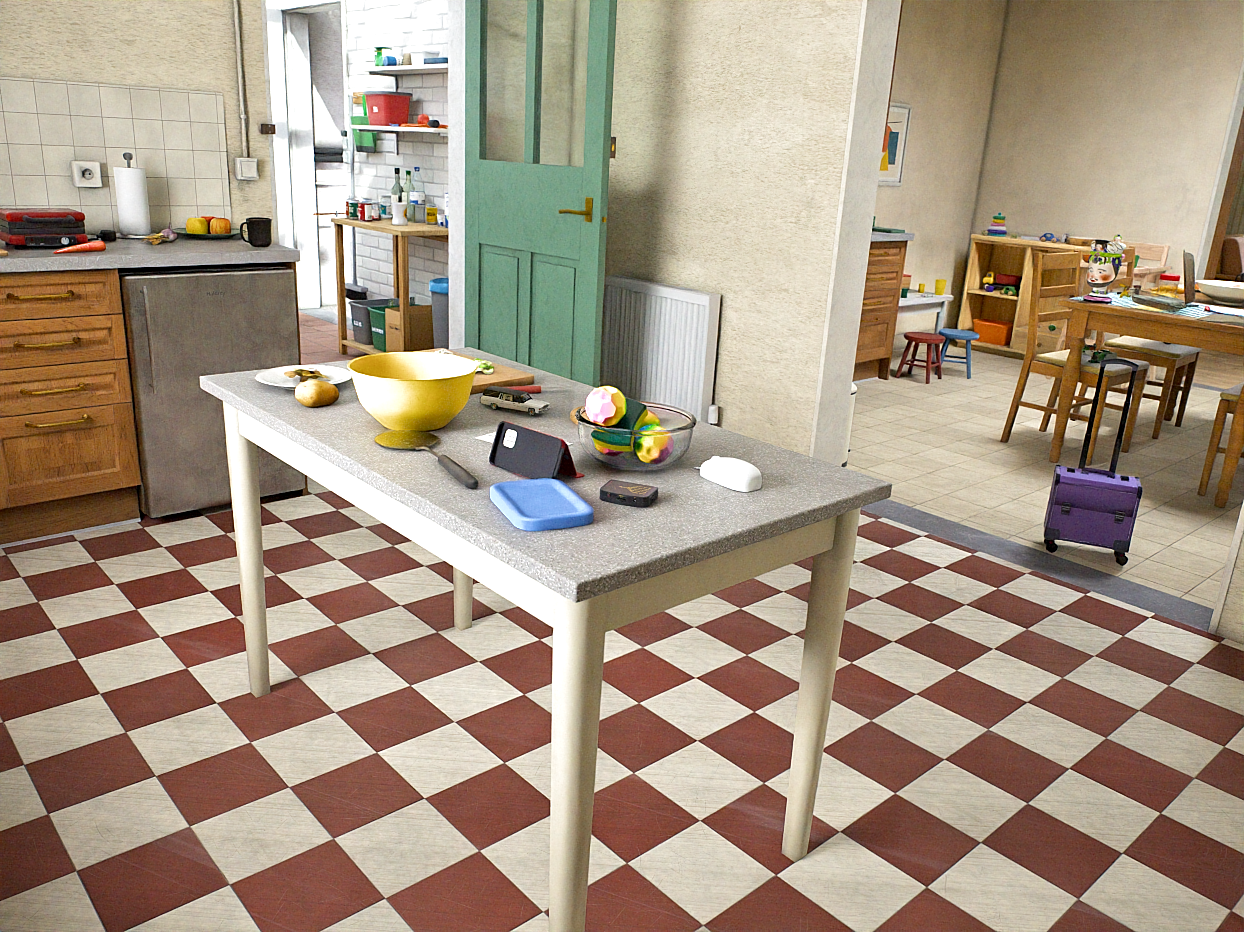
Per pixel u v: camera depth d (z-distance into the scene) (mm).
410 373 1916
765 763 2189
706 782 2111
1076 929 1754
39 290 2886
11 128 3201
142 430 3152
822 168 3684
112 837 1848
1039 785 2163
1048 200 6965
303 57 6967
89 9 3263
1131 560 3465
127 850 1818
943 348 6312
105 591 2816
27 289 2866
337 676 2443
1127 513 3333
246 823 1907
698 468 1670
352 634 2653
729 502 1521
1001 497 4057
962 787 2142
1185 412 5734
